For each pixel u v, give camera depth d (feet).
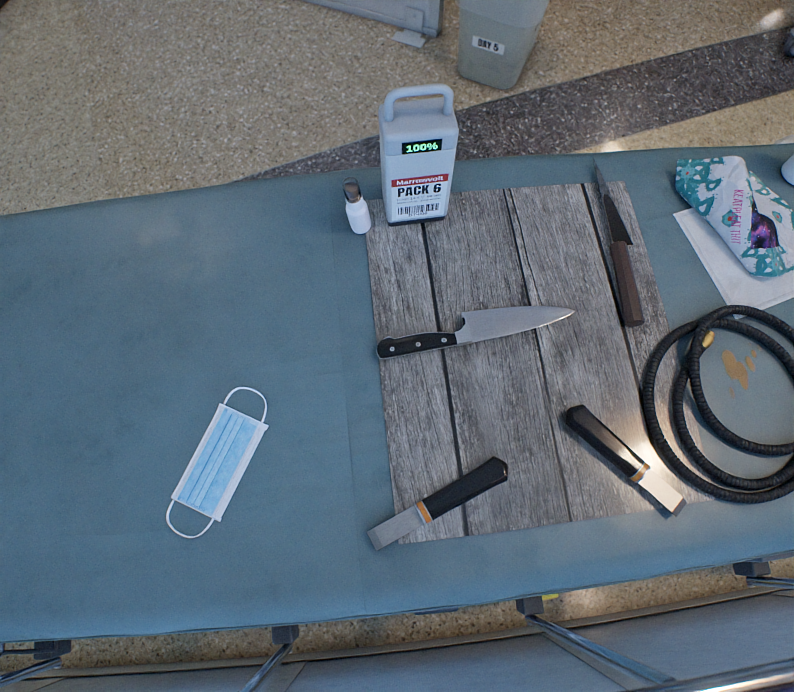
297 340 2.349
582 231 2.518
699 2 6.493
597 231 2.519
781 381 2.279
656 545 2.062
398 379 2.283
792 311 2.392
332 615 2.038
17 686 3.554
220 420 2.230
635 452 2.177
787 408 2.239
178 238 2.520
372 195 2.590
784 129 5.795
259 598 2.005
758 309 2.339
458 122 5.769
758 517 2.089
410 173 2.145
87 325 2.376
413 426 2.218
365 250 2.489
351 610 2.030
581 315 2.377
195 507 2.109
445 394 2.261
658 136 5.729
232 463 2.172
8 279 2.460
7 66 6.170
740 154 2.691
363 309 2.395
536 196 2.582
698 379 2.192
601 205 2.567
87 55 6.195
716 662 2.531
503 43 5.307
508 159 2.670
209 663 3.928
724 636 2.990
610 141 5.696
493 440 2.198
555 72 6.031
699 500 2.110
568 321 2.367
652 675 1.361
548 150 5.647
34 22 6.426
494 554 2.058
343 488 2.142
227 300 2.410
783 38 6.300
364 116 5.800
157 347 2.339
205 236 2.522
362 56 6.109
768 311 2.392
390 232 2.515
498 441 2.196
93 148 5.704
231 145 5.683
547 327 2.358
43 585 2.011
